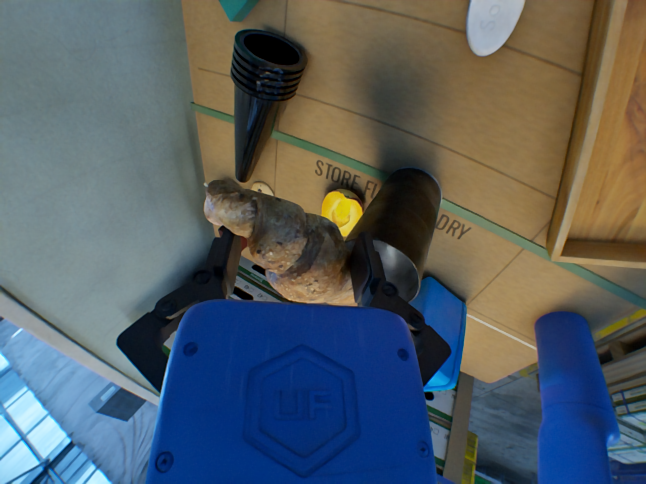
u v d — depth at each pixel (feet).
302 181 1.635
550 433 0.949
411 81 1.009
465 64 0.880
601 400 0.913
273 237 0.440
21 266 1.220
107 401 8.975
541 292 1.303
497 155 1.026
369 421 0.254
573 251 0.984
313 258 0.483
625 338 3.580
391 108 1.120
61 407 11.768
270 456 0.216
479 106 0.947
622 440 3.560
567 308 1.277
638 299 1.044
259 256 0.464
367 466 0.223
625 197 0.838
